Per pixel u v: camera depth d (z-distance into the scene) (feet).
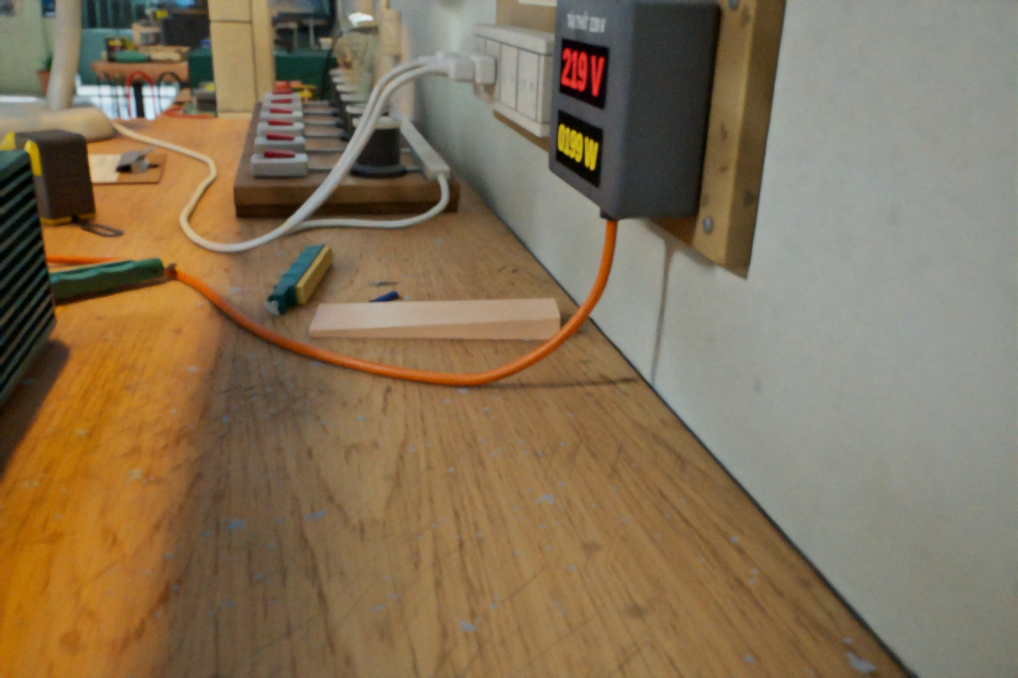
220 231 2.447
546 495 1.224
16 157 1.495
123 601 0.988
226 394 1.488
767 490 1.225
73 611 0.970
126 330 1.742
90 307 1.855
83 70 25.467
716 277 1.343
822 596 1.037
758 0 1.106
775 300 1.178
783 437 1.176
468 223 2.623
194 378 1.543
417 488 1.230
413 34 4.518
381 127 2.658
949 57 0.845
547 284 2.103
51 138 2.381
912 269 0.911
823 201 1.059
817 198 1.071
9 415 1.392
